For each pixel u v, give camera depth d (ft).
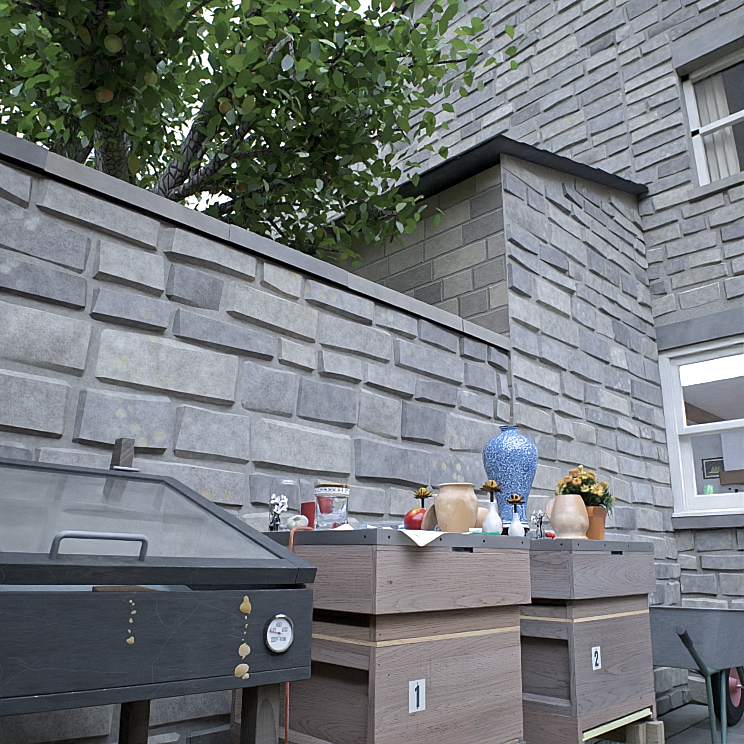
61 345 5.127
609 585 5.708
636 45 15.545
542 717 5.315
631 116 15.270
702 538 12.262
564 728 5.158
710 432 12.852
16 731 4.369
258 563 3.300
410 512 5.404
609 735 6.179
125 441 4.728
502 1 19.231
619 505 11.228
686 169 14.019
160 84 6.843
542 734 5.282
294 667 3.307
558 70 17.152
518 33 18.483
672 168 14.249
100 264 5.457
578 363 11.003
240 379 6.330
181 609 2.945
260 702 3.231
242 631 3.140
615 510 11.047
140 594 2.827
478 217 10.695
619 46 15.882
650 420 12.698
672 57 14.781
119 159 8.448
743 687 10.146
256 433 6.323
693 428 12.949
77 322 5.246
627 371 12.503
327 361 7.085
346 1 8.476
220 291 6.324
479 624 4.465
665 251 14.024
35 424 4.875
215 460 5.963
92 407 5.200
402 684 3.864
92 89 7.045
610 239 13.046
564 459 10.099
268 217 10.196
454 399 8.544
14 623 2.455
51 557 2.615
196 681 2.925
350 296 7.529
